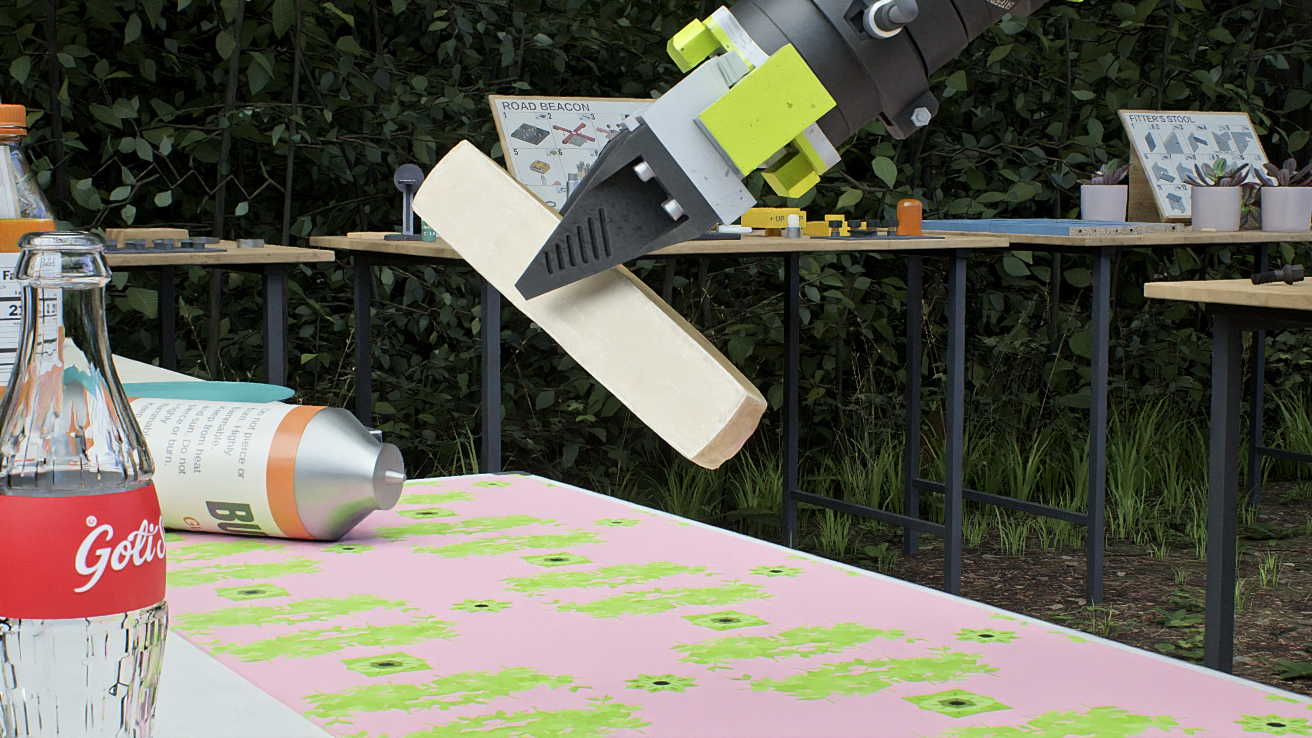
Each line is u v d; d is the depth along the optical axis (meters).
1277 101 6.288
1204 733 0.689
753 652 0.803
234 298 4.935
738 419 0.592
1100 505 4.185
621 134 0.687
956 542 4.051
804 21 0.625
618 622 0.856
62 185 4.346
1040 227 4.216
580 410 4.796
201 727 0.701
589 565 0.979
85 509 0.522
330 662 0.785
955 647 0.813
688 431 0.592
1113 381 5.859
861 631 0.841
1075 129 6.246
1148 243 4.142
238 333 4.876
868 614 0.873
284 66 5.316
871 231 3.869
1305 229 4.445
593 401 4.828
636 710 0.717
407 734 0.686
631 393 0.603
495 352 3.498
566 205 0.688
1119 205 4.822
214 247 3.425
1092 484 4.184
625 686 0.750
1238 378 2.421
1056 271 5.570
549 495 1.189
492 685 0.751
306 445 1.012
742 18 0.633
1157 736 0.685
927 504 5.263
